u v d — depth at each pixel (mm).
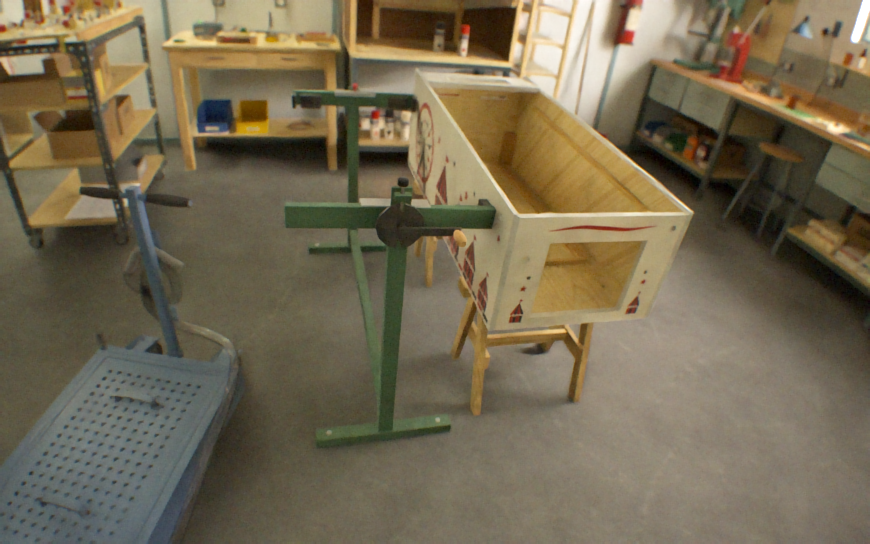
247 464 1516
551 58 4042
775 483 1624
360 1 3433
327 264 2514
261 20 3387
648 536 1435
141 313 2049
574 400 1882
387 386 1508
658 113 4580
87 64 1924
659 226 1340
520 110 2378
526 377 1974
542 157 2179
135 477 1240
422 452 1628
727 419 1874
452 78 2207
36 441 1271
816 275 2989
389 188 3384
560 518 1470
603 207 1740
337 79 3740
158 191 3013
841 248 2686
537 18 3769
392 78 3850
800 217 3552
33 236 2308
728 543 1423
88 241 2465
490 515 1460
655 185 1474
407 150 3458
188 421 1418
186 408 1456
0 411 1526
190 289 2225
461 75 2237
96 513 1137
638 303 1507
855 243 2820
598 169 1732
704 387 2020
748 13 3808
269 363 1893
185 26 3282
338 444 1612
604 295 1603
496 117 2403
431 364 1981
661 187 1451
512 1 2990
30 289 2087
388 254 1226
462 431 1717
